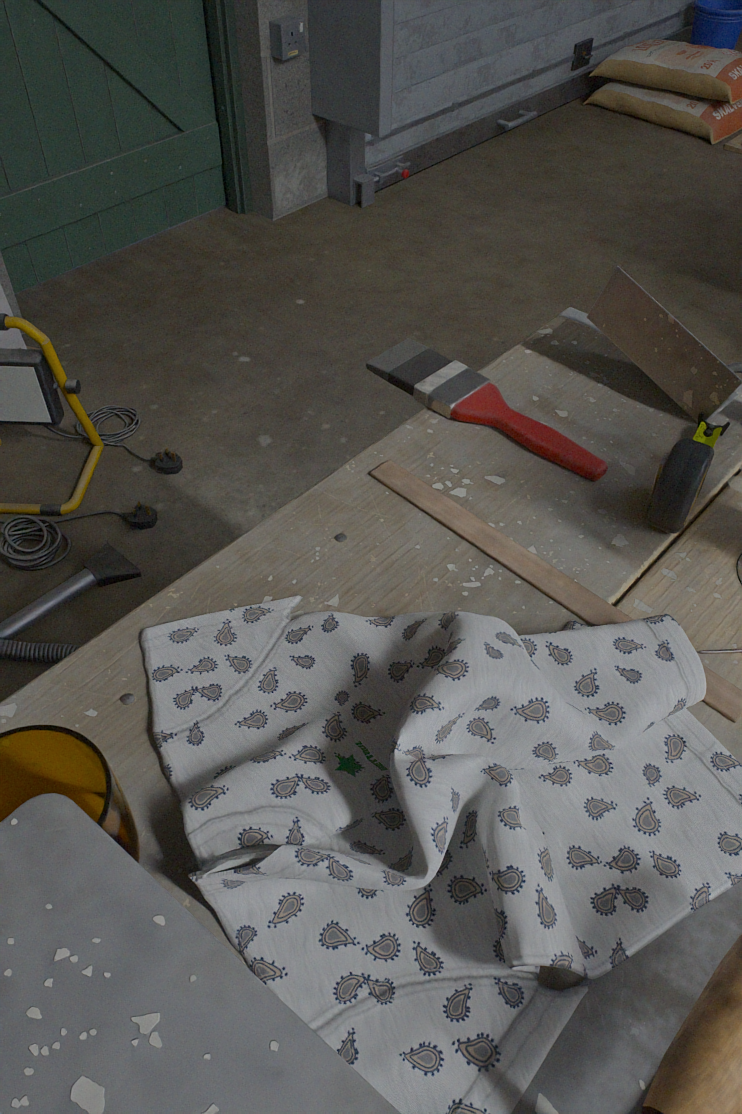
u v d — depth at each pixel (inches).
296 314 85.47
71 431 72.32
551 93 122.18
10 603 59.12
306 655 20.02
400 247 95.40
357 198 102.47
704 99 117.96
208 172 97.68
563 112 124.66
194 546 63.04
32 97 78.66
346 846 16.62
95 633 57.35
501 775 15.83
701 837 17.03
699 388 25.76
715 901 16.29
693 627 21.00
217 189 99.85
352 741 18.26
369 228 98.56
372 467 25.09
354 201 102.34
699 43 138.61
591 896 16.25
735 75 113.05
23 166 81.29
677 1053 12.08
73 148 84.12
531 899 14.60
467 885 16.32
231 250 94.67
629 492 24.41
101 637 20.67
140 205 93.14
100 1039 9.32
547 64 119.08
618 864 16.69
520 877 14.81
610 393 27.71
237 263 92.63
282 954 15.47
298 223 99.32
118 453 70.35
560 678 18.72
